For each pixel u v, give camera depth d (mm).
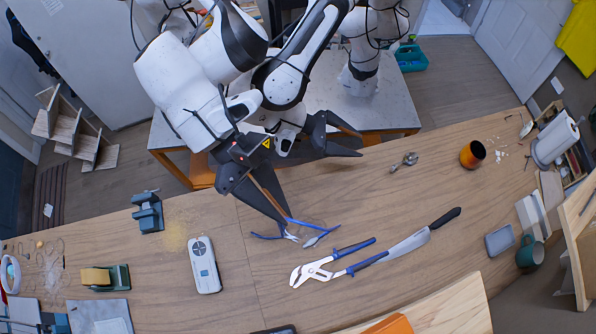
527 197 648
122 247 694
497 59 2032
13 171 1437
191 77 333
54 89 1134
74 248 687
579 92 1159
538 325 267
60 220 1582
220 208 740
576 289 212
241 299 636
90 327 566
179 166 1743
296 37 425
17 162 1512
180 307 625
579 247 225
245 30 358
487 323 218
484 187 727
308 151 1393
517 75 1833
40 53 1477
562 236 610
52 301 596
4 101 1277
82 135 1600
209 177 1464
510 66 1885
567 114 624
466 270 627
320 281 650
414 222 699
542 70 1482
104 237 706
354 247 664
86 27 993
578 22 821
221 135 359
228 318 615
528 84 1723
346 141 1409
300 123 591
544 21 1223
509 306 444
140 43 1254
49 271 642
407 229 693
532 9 1293
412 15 1902
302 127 604
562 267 393
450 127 822
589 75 963
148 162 1767
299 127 592
